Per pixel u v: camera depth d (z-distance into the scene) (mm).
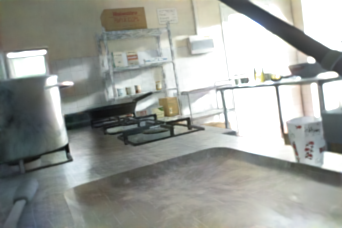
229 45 4735
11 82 650
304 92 5260
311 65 2093
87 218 334
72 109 3834
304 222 255
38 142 681
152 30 3773
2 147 649
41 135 686
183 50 4417
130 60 3811
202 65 4547
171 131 798
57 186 486
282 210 281
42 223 348
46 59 3752
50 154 909
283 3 5122
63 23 3774
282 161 388
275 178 362
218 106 4614
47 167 682
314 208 276
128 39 4098
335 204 277
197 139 671
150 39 4220
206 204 320
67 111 3812
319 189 314
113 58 3721
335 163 390
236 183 365
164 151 606
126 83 4096
